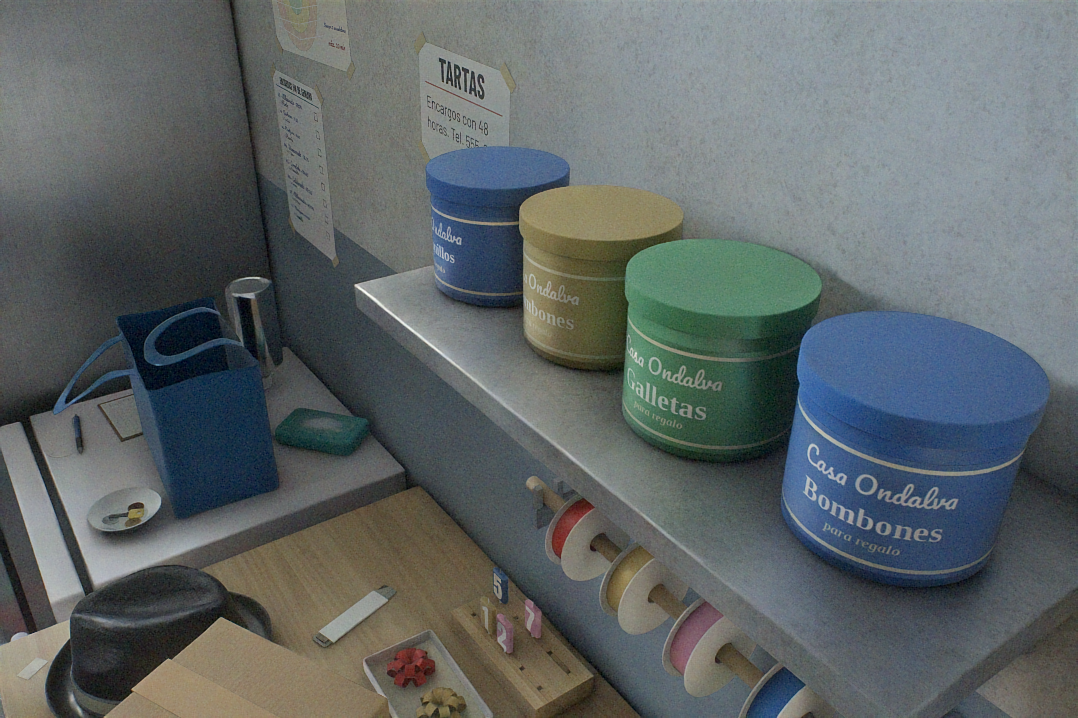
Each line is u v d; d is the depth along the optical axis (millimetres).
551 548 885
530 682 1126
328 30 1354
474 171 807
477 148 871
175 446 1381
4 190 1569
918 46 595
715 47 739
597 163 908
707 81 756
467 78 1067
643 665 1101
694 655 732
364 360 1613
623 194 756
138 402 1570
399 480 1570
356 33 1280
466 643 1215
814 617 490
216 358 1666
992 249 591
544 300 712
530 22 937
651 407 616
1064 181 543
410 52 1165
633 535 579
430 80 1141
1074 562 532
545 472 1172
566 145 943
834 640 476
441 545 1397
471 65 1052
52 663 1161
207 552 1403
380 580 1328
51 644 1215
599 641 1176
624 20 819
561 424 654
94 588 1331
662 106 809
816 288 593
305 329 1847
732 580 515
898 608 497
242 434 1436
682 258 636
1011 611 496
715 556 532
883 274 665
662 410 610
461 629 1215
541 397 687
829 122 668
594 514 860
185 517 1446
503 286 812
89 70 1570
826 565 527
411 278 879
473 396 717
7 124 1532
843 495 501
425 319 801
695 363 581
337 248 1572
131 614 1131
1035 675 652
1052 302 568
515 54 974
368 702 939
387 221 1368
